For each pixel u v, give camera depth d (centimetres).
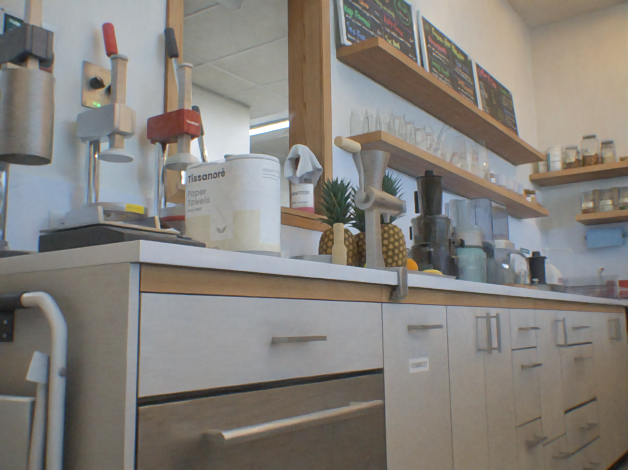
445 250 244.2
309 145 252.1
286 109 597.8
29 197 146.4
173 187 182.1
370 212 158.2
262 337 114.4
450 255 244.8
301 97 257.2
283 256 201.6
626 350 388.2
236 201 132.1
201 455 99.8
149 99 180.3
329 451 127.6
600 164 445.8
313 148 250.8
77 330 97.1
